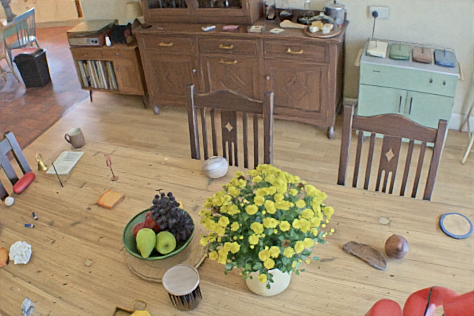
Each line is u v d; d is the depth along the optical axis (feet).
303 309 4.099
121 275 4.666
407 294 4.070
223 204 3.668
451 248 4.481
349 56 10.917
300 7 10.612
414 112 9.379
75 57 13.023
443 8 9.045
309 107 10.611
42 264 4.863
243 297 4.299
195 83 11.534
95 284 4.572
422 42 9.817
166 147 11.302
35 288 4.542
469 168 9.359
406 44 10.039
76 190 6.063
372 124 5.136
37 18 24.048
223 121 6.126
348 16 10.239
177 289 4.006
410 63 8.924
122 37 11.801
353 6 10.018
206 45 10.638
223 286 4.442
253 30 9.831
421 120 9.421
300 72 10.104
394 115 4.951
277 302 4.205
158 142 11.549
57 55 19.136
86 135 12.291
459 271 4.192
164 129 12.094
